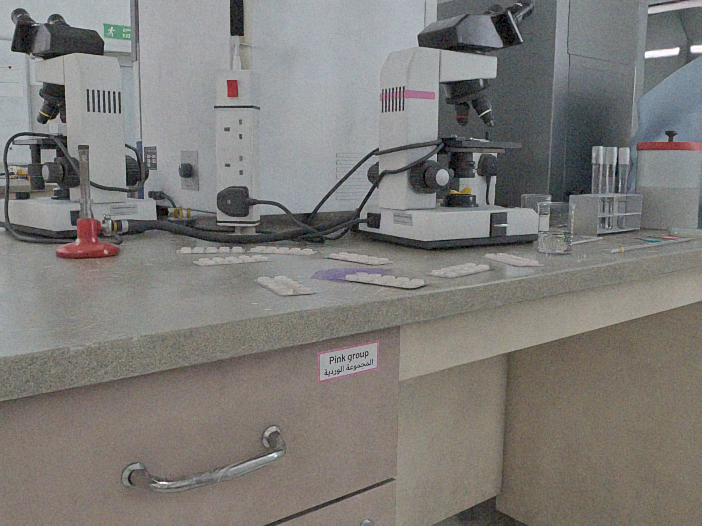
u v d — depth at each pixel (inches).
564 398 60.33
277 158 48.98
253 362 23.29
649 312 43.14
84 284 27.16
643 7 66.06
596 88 62.63
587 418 58.62
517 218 41.09
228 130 42.45
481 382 62.93
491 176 60.83
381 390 27.25
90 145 42.09
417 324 30.03
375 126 54.29
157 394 21.21
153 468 21.43
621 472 56.43
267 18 47.05
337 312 23.81
